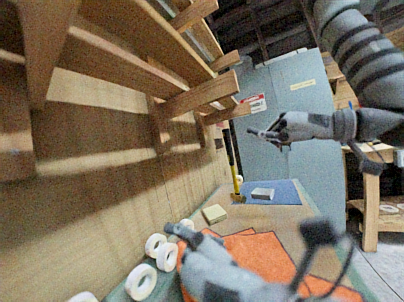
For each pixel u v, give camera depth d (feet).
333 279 0.476
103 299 0.562
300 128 0.692
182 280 0.399
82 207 0.667
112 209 0.824
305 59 2.999
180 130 1.728
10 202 0.412
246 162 4.077
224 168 3.079
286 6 4.183
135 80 0.839
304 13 3.765
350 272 0.477
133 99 1.127
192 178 1.797
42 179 0.521
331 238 0.220
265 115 3.656
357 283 0.426
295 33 4.245
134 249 0.895
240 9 4.713
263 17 4.650
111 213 0.813
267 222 1.070
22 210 0.436
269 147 3.711
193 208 1.693
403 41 2.711
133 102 1.123
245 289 0.304
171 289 0.622
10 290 0.388
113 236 0.788
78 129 0.713
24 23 0.273
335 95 3.769
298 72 3.125
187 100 1.180
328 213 3.154
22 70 0.427
